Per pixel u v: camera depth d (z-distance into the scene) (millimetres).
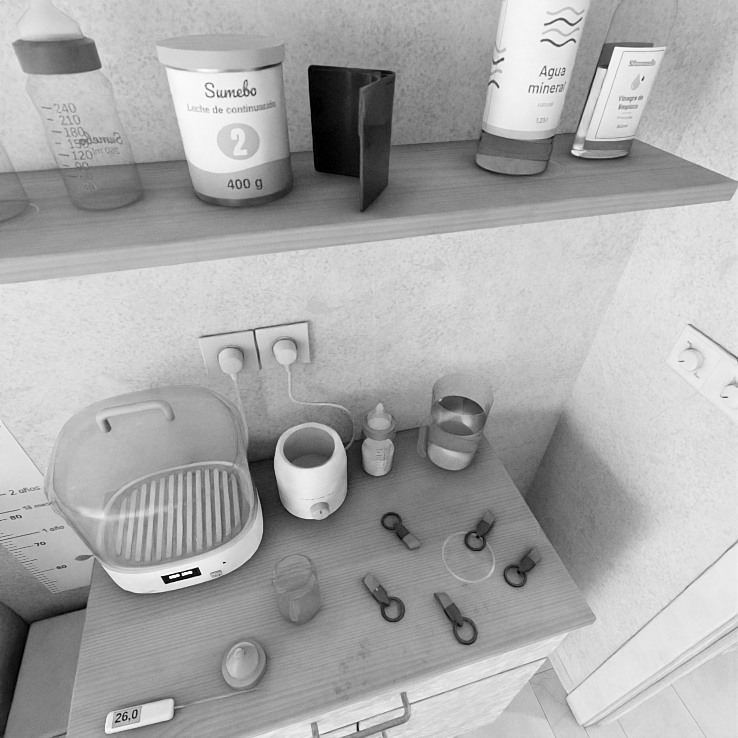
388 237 442
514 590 748
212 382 777
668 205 511
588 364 1012
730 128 648
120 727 598
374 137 419
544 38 433
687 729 1279
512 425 1110
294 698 634
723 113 653
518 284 822
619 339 913
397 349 844
